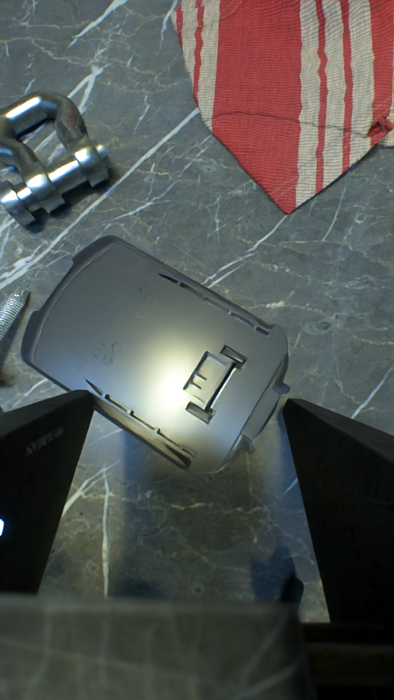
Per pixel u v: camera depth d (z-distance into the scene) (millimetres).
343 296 173
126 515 156
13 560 70
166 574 151
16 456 70
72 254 185
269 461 158
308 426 103
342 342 168
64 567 153
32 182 165
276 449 159
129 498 158
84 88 207
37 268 184
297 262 178
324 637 58
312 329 170
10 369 173
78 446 110
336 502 82
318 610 145
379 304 171
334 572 81
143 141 197
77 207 190
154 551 153
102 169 176
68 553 154
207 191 189
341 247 179
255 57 202
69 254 185
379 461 64
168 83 205
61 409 94
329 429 88
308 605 146
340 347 168
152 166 194
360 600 69
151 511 156
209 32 208
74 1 222
